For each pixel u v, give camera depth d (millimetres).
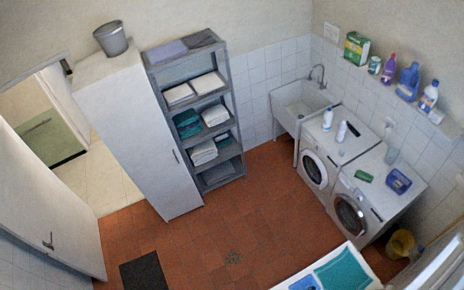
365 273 1411
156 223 2852
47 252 1658
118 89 1536
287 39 2496
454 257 1061
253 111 2972
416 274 1303
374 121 2231
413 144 1855
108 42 1515
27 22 1344
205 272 2407
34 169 1988
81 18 1538
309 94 2921
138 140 1875
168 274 2425
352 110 2484
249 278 2313
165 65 1733
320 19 2325
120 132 1753
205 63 2281
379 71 1829
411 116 1775
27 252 1620
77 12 1496
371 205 1805
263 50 2458
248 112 2946
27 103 2840
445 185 1632
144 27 1814
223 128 2416
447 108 1421
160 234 2752
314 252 2392
